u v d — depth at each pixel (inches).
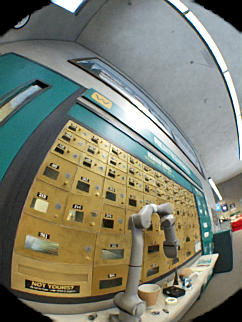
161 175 36.08
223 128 134.27
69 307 5.06
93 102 30.69
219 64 36.87
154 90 110.54
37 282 5.55
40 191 12.64
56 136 18.15
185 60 75.18
